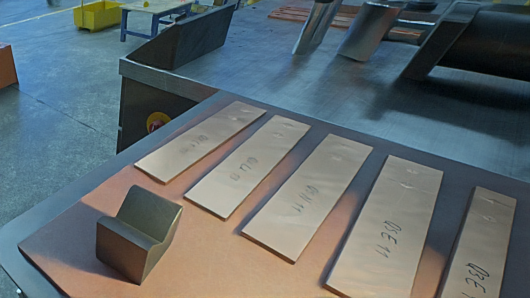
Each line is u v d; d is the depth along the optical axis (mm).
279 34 760
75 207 331
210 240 289
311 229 285
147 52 648
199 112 493
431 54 506
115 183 357
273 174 354
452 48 504
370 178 341
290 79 566
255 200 325
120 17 3988
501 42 467
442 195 316
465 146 393
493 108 456
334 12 649
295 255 265
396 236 274
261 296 245
